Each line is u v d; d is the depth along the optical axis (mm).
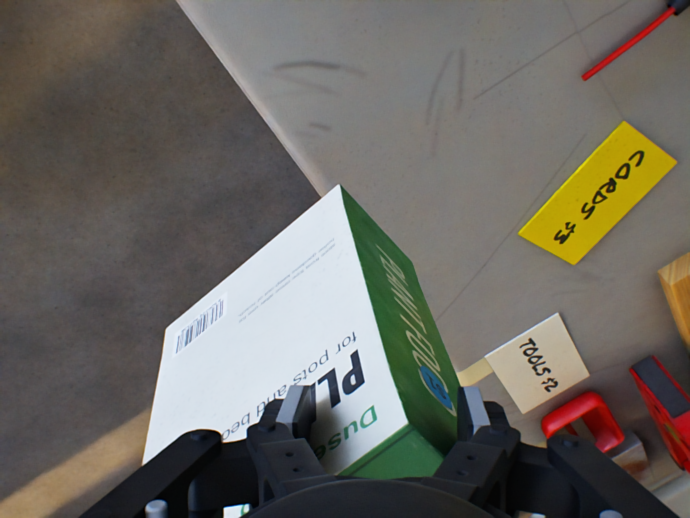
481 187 533
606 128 533
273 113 449
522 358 668
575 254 603
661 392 699
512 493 215
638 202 589
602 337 685
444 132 494
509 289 608
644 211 598
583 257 610
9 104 1162
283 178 1388
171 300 1487
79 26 1122
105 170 1275
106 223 1338
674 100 536
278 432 221
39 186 1258
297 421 231
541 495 211
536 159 532
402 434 236
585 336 677
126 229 1357
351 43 436
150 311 1489
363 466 239
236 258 1470
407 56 452
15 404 1535
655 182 579
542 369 687
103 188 1294
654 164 566
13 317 1404
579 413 714
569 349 680
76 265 1374
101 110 1209
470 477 181
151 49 1172
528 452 218
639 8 480
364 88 456
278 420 232
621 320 678
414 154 498
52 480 1704
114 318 1474
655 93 526
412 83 464
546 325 649
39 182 1254
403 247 546
